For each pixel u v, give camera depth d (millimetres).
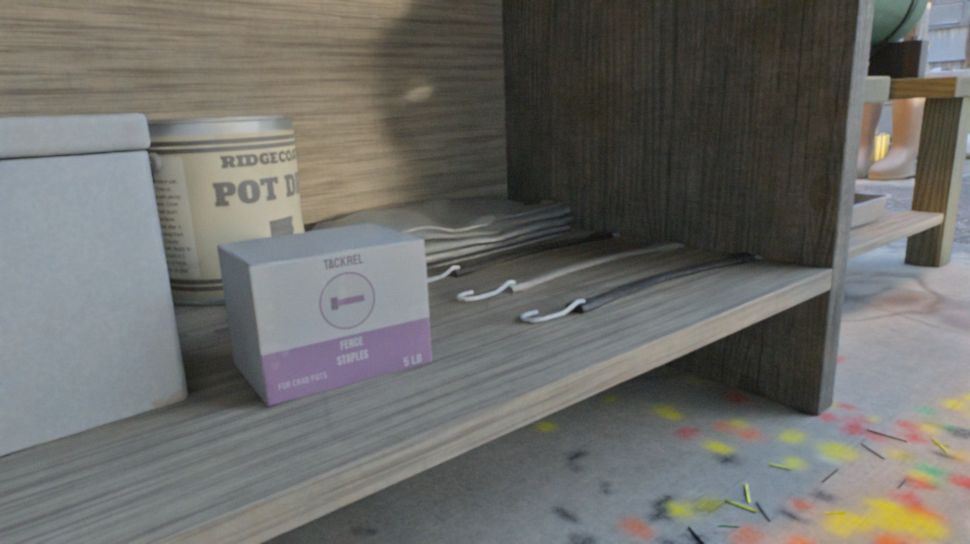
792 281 695
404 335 496
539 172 1080
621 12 895
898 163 2801
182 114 797
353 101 937
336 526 616
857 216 1255
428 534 598
